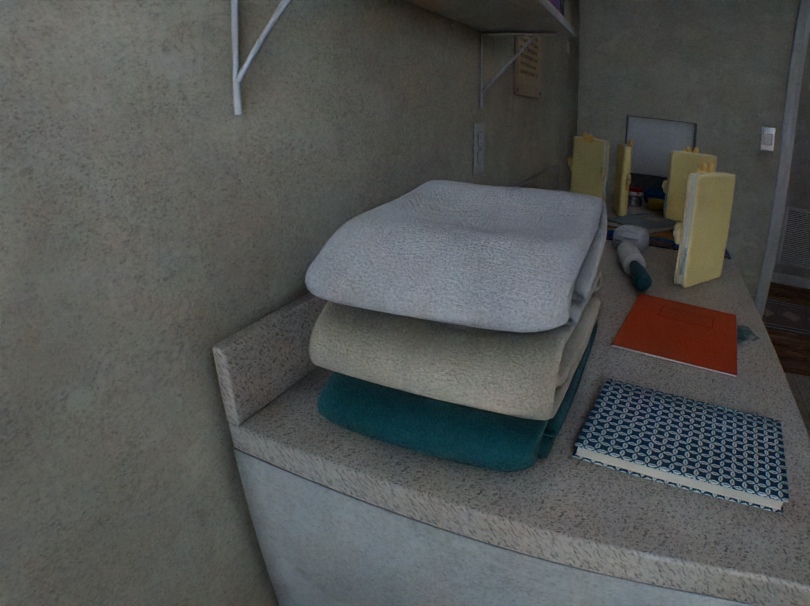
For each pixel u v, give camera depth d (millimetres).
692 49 1945
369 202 710
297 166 553
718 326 688
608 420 463
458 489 407
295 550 532
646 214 1369
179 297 433
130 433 399
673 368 583
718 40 1869
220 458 512
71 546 341
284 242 558
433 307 373
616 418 465
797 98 1779
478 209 517
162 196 396
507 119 1252
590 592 359
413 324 423
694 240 818
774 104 1850
